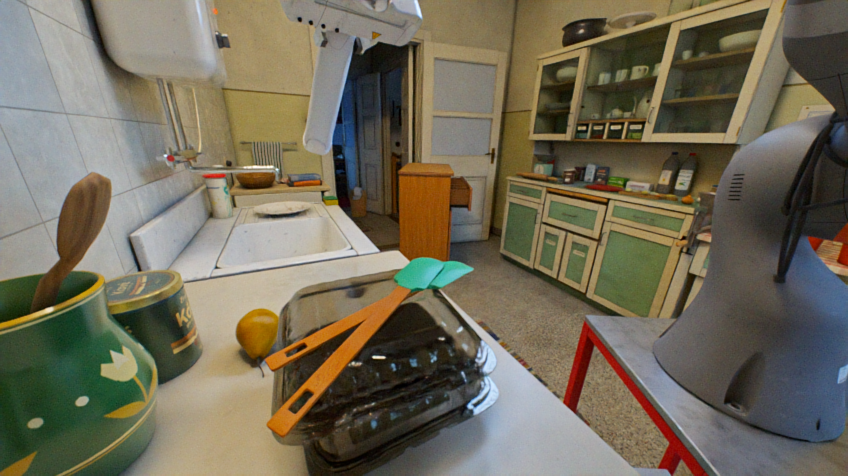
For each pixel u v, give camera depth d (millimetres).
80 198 199
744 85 1405
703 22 1504
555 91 2622
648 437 1199
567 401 760
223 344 458
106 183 216
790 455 380
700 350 474
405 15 410
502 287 2421
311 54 2310
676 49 1705
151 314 355
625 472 293
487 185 3308
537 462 300
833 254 1139
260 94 2250
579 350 709
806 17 305
